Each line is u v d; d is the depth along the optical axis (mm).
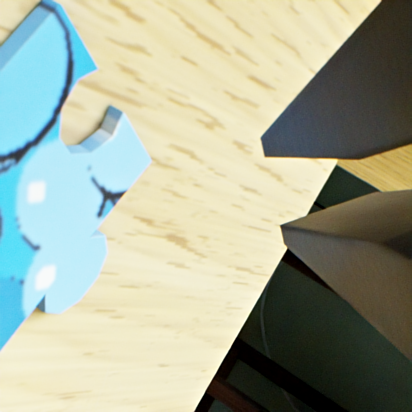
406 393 1987
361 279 62
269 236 194
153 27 122
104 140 125
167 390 197
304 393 1954
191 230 165
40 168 116
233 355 1986
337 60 55
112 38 117
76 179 124
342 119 57
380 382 2007
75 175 123
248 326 2111
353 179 2004
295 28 153
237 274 192
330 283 67
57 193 122
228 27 137
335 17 162
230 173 165
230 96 149
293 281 2067
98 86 121
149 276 162
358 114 54
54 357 152
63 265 133
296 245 71
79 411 170
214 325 197
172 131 142
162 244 160
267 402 2104
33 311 139
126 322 165
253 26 142
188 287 177
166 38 126
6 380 144
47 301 135
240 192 172
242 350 2000
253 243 190
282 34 151
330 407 1935
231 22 137
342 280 65
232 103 151
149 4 119
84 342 157
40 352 147
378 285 59
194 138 148
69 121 120
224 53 140
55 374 155
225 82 145
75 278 138
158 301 171
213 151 155
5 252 120
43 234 125
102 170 128
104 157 126
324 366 2051
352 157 57
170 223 158
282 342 2084
